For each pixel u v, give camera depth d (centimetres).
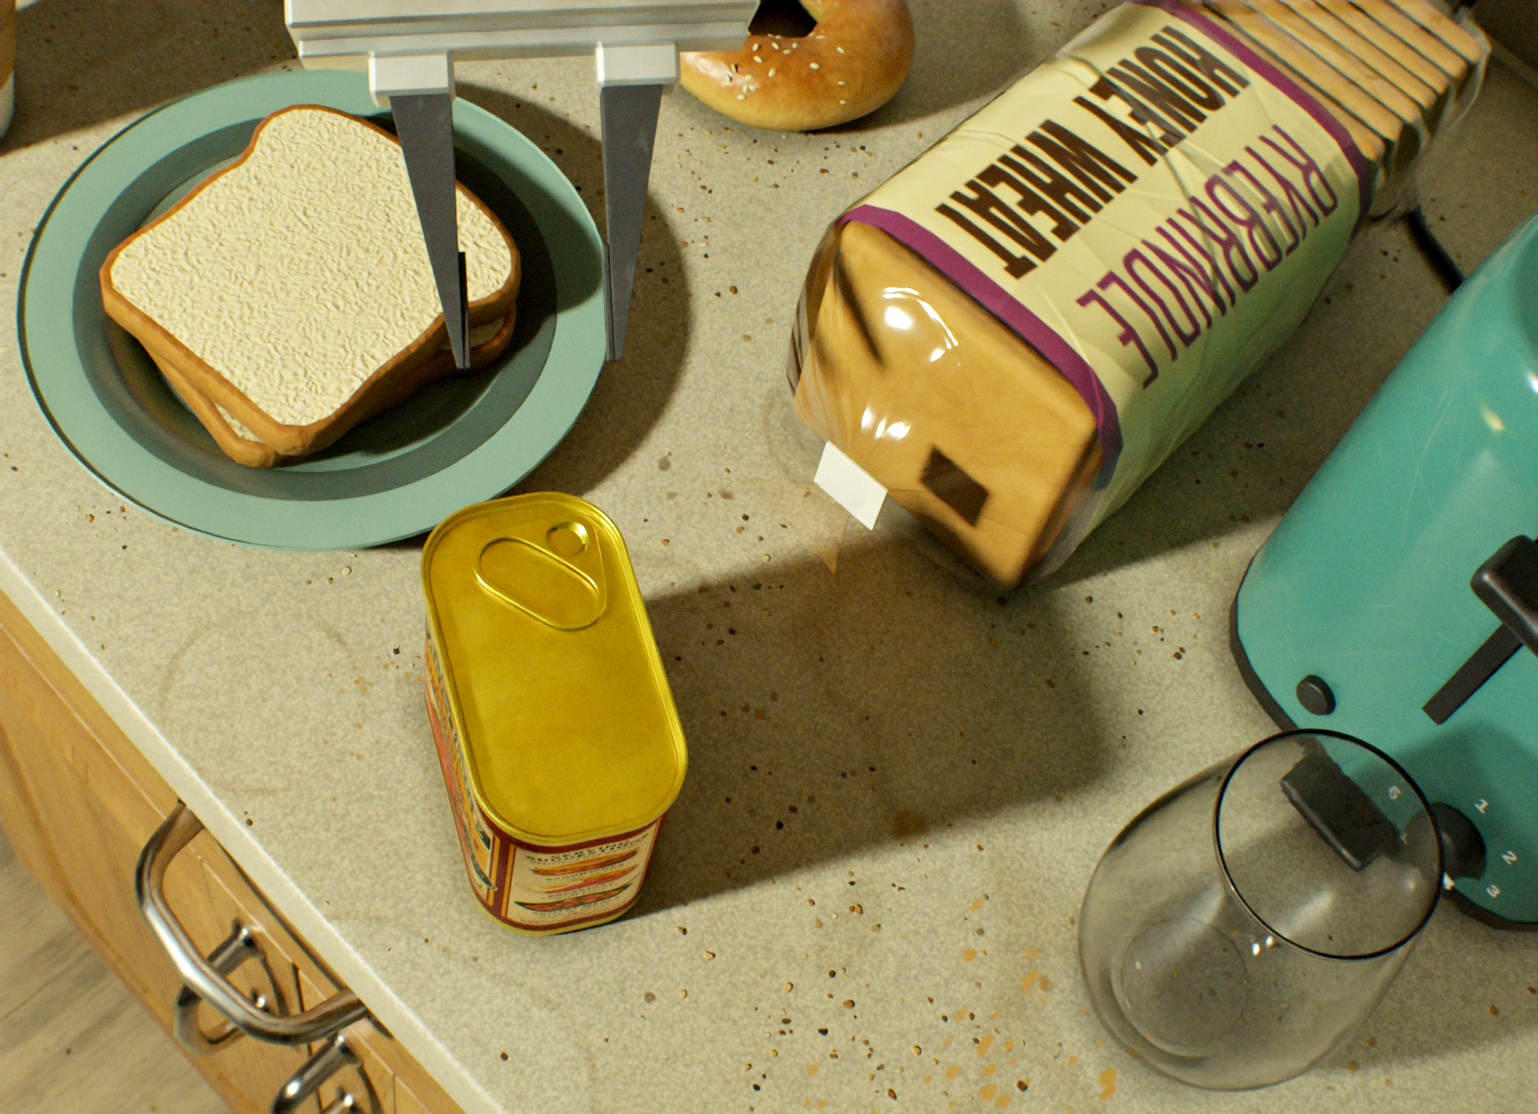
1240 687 66.4
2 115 69.9
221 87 71.3
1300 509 61.7
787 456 68.5
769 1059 58.0
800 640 65.1
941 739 64.0
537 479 66.7
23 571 62.5
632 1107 56.7
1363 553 57.7
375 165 68.0
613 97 55.5
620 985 58.5
